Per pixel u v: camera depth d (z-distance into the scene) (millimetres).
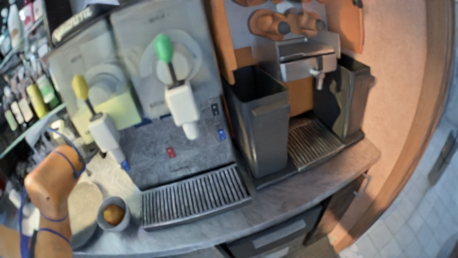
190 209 521
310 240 871
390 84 403
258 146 474
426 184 901
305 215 607
